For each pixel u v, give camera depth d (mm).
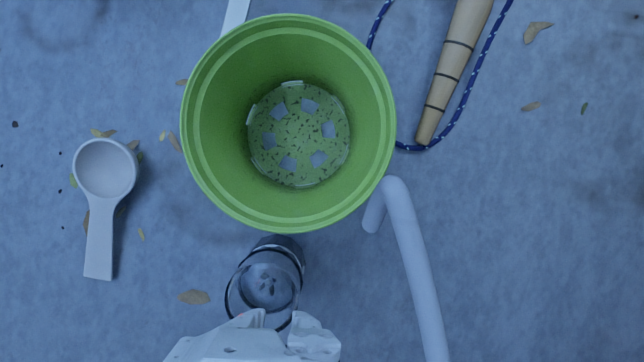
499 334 332
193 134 229
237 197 237
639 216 329
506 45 324
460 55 299
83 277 329
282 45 246
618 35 324
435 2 323
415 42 324
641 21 324
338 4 323
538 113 326
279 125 324
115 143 297
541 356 332
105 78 324
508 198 328
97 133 325
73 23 322
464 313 331
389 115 222
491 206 328
